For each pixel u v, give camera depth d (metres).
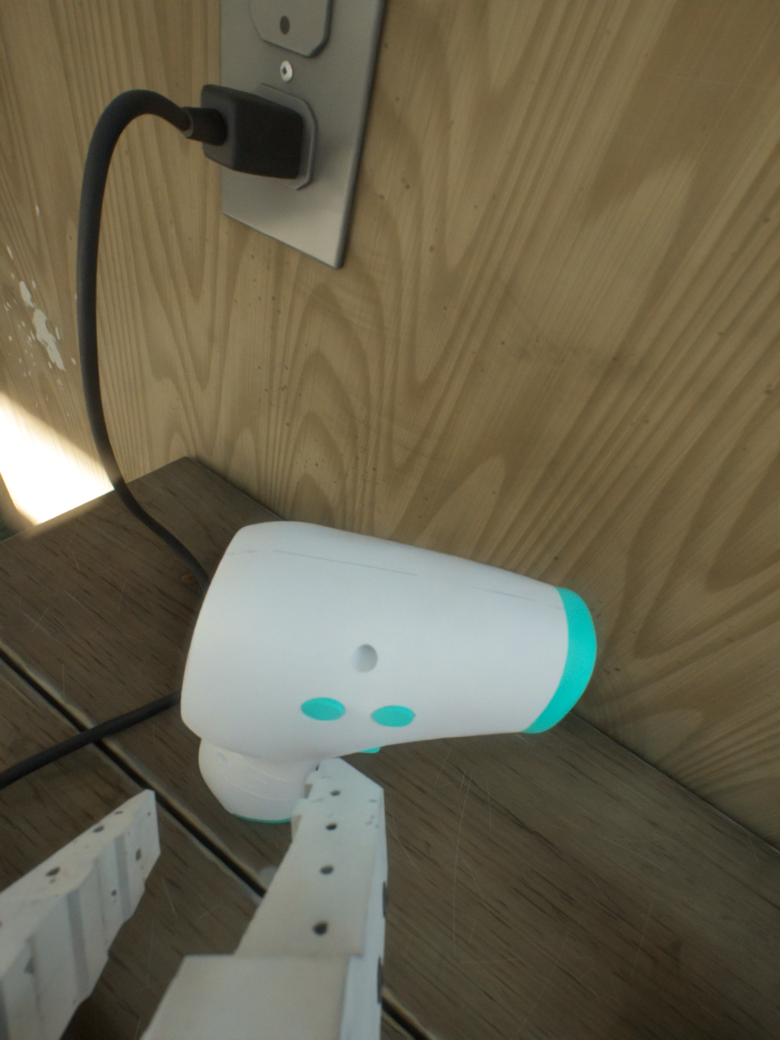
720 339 0.146
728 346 0.146
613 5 0.122
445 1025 0.157
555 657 0.092
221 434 0.304
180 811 0.182
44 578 0.233
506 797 0.217
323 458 0.266
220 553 0.274
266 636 0.084
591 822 0.219
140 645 0.222
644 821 0.227
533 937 0.181
